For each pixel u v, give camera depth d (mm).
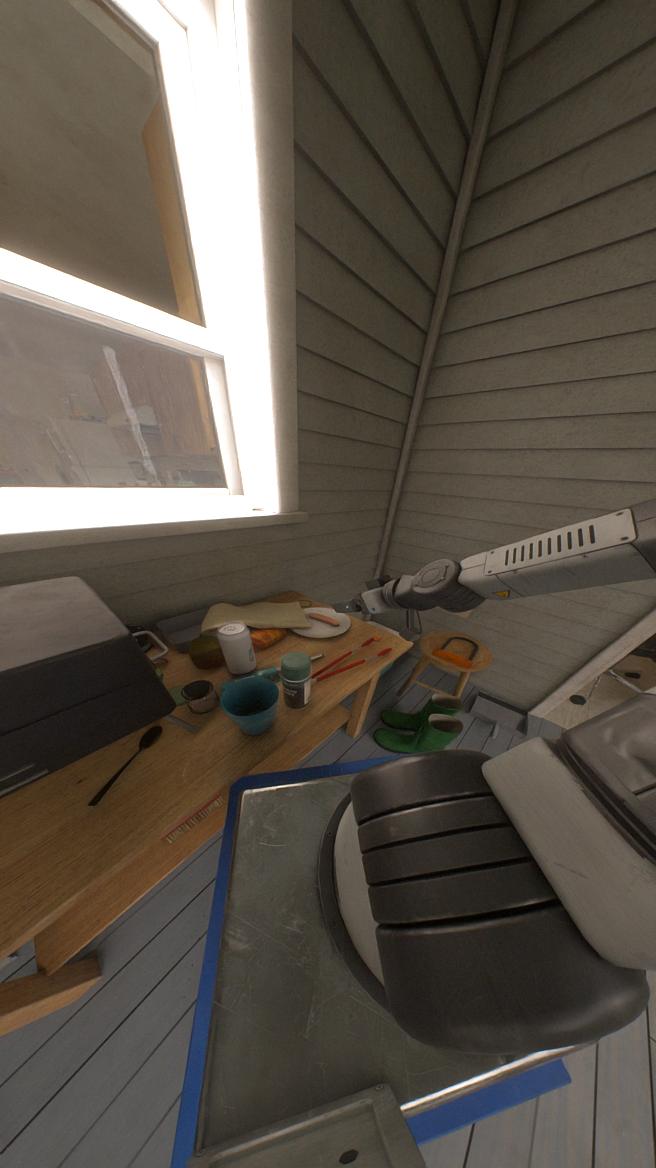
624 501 809
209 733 477
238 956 193
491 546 1114
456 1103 244
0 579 506
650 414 708
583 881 108
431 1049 166
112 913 567
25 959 613
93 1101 482
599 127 571
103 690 311
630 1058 546
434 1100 153
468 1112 241
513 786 142
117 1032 541
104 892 593
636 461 759
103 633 300
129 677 326
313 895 223
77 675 282
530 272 723
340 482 986
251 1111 147
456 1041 93
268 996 179
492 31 583
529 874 122
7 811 357
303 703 525
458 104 608
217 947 316
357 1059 162
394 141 567
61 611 337
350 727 1129
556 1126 484
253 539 853
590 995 93
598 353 713
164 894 718
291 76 417
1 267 371
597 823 109
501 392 872
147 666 341
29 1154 443
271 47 392
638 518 188
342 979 187
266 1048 163
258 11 370
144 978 599
